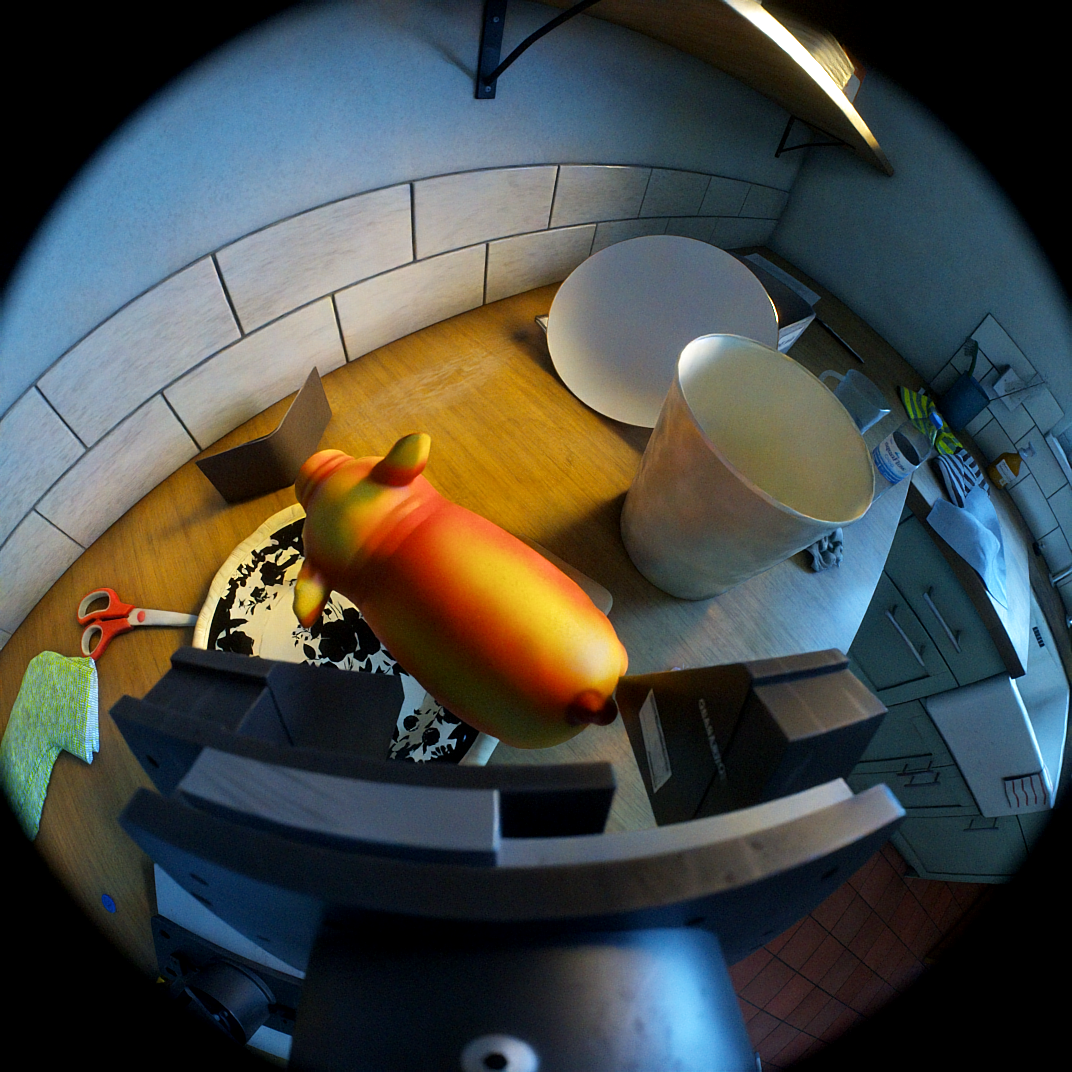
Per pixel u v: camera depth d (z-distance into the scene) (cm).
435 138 26.1
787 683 6.2
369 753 10.3
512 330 48.2
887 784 83.6
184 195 15.5
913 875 80.6
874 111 33.5
